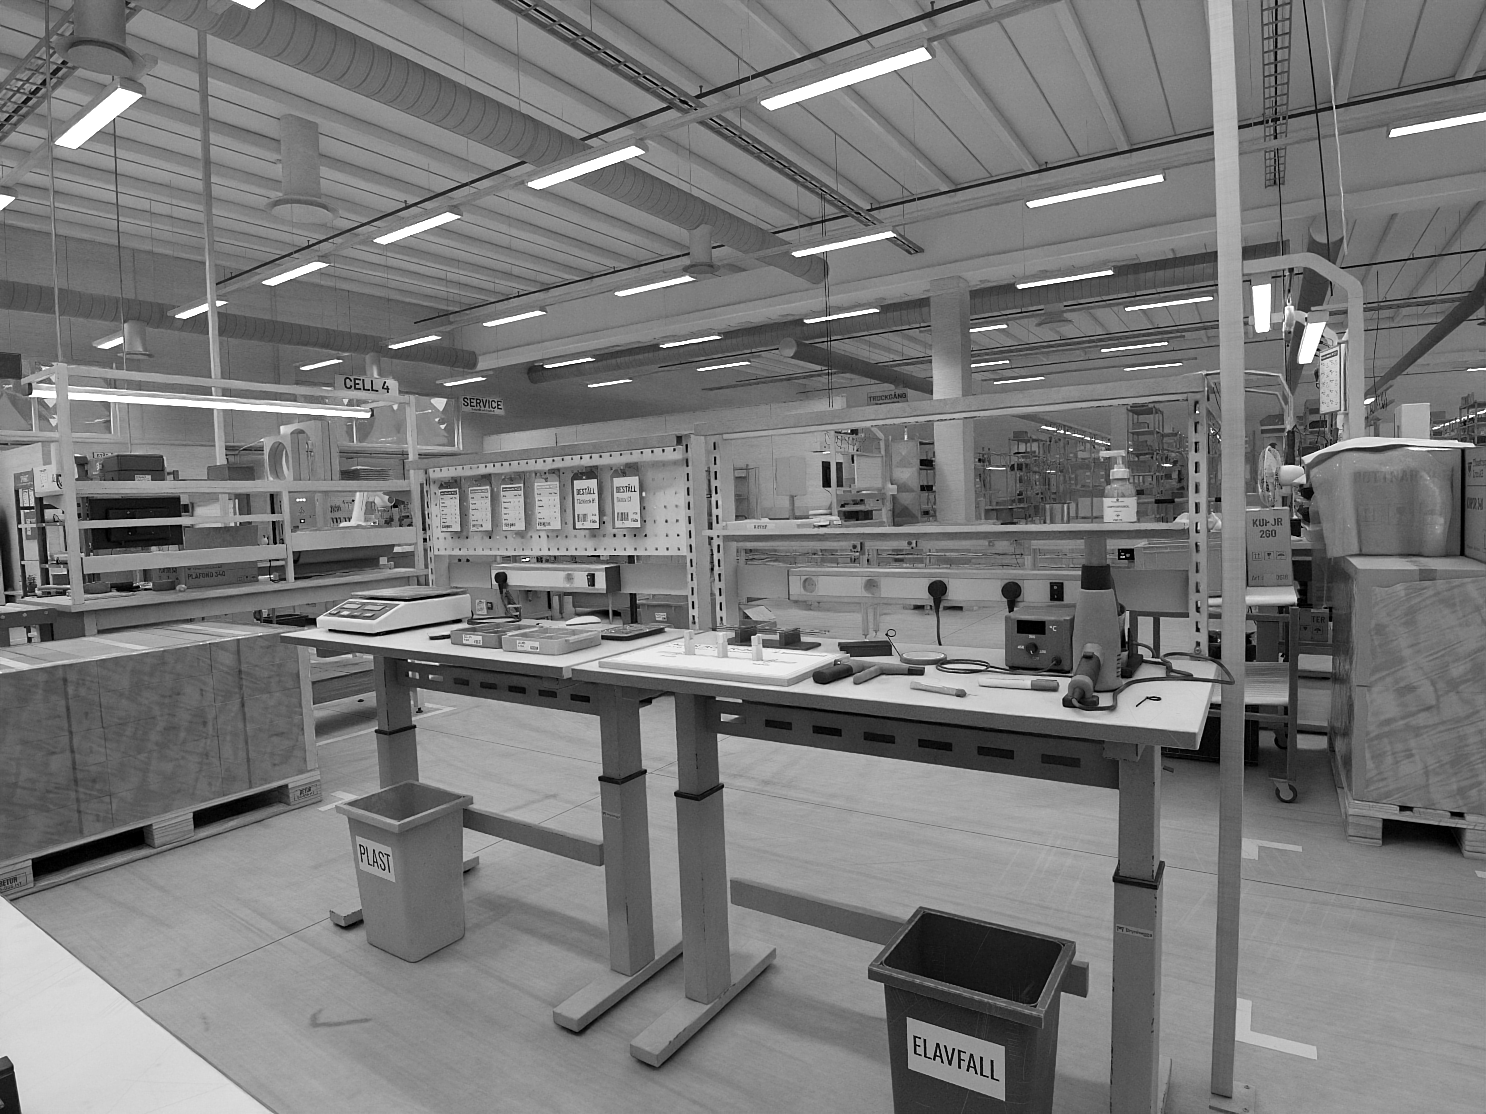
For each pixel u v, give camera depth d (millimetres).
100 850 3040
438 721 4898
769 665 1608
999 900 2473
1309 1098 1572
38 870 2859
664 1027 1844
